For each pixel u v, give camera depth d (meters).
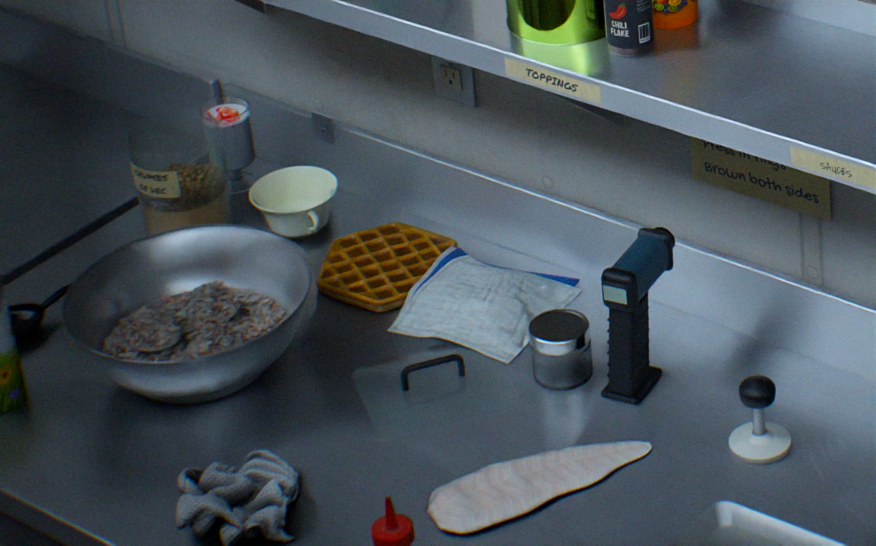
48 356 2.976
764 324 2.910
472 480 2.667
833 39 2.621
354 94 3.224
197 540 2.643
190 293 2.952
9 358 2.852
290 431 2.811
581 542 2.604
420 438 2.785
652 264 2.802
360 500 2.689
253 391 2.886
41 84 3.620
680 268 2.957
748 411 2.796
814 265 2.838
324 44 3.217
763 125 2.462
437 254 3.106
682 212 2.936
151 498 2.713
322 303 3.048
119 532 2.662
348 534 2.637
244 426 2.825
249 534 2.622
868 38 2.619
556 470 2.695
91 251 3.189
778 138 2.443
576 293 3.033
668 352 2.910
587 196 3.029
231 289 2.965
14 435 2.834
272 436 2.804
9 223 3.265
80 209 3.287
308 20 3.216
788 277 2.861
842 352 2.849
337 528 2.648
